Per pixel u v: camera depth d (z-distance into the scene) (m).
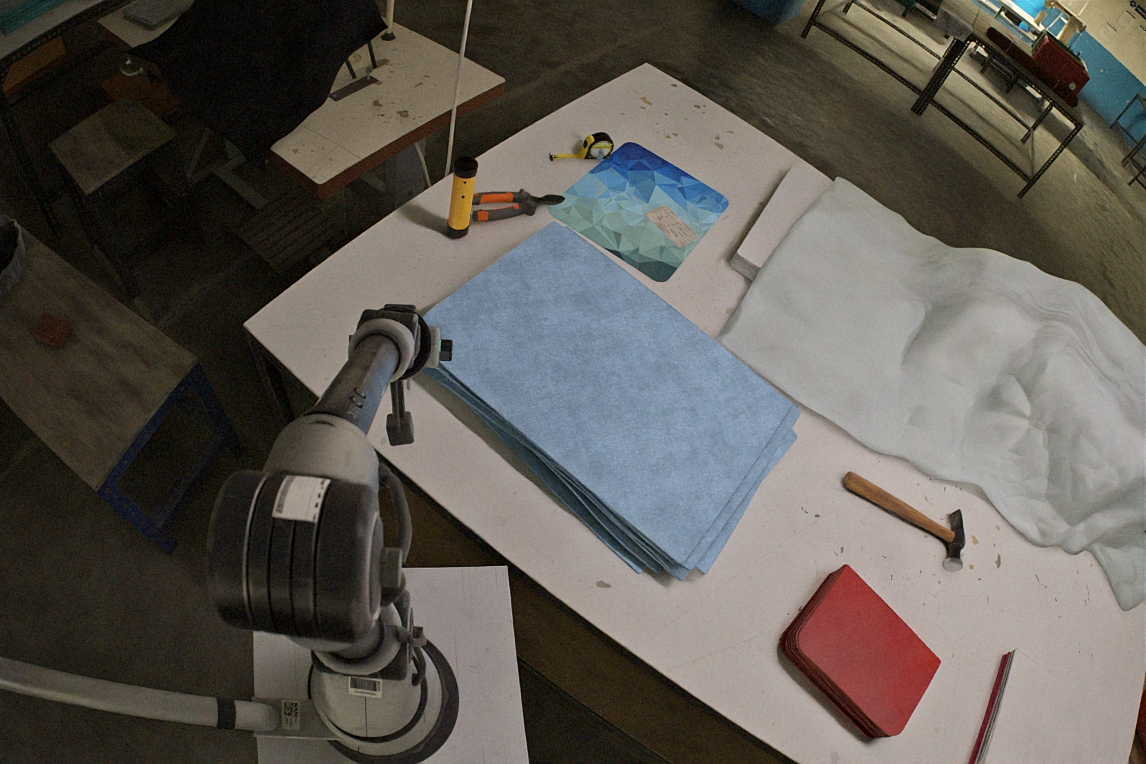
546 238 1.030
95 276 1.635
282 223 1.801
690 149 1.351
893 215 1.392
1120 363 1.026
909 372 1.117
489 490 0.852
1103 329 1.054
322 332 0.906
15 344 1.017
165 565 1.317
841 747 0.772
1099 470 0.916
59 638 1.124
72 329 1.080
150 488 1.396
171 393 1.105
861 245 1.262
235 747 1.158
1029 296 1.091
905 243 1.317
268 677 0.646
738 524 0.917
